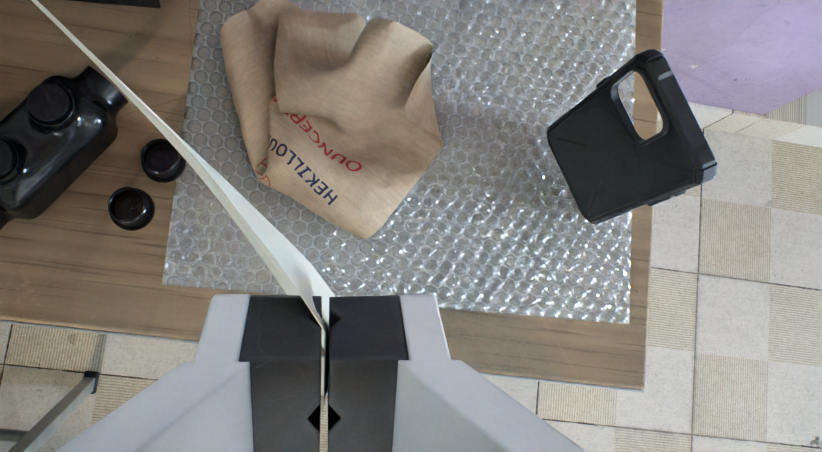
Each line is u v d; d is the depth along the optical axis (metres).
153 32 0.512
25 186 0.436
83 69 0.500
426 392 0.081
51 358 1.209
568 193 0.541
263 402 0.087
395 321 0.093
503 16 0.556
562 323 0.524
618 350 0.528
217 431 0.080
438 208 0.524
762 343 1.411
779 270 1.442
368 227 0.494
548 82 0.553
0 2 0.499
